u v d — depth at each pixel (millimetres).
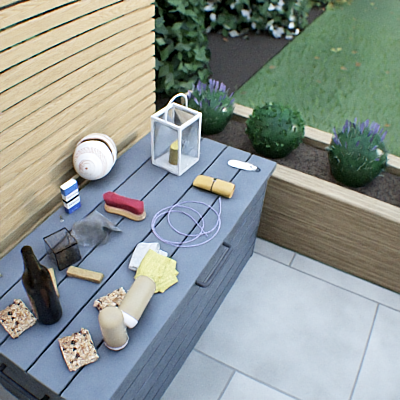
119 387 955
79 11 1282
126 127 1793
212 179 1495
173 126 1440
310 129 2152
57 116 1391
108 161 1469
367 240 1780
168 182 1534
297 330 1703
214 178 1488
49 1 1157
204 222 1386
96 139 1577
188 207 1432
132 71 1679
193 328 1480
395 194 1851
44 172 1435
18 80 1169
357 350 1631
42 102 1292
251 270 1943
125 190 1491
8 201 1315
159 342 1178
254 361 1591
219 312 1762
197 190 1507
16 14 1070
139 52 1683
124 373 977
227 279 1692
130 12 1620
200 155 1669
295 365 1580
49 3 1160
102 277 1190
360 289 1872
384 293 1855
